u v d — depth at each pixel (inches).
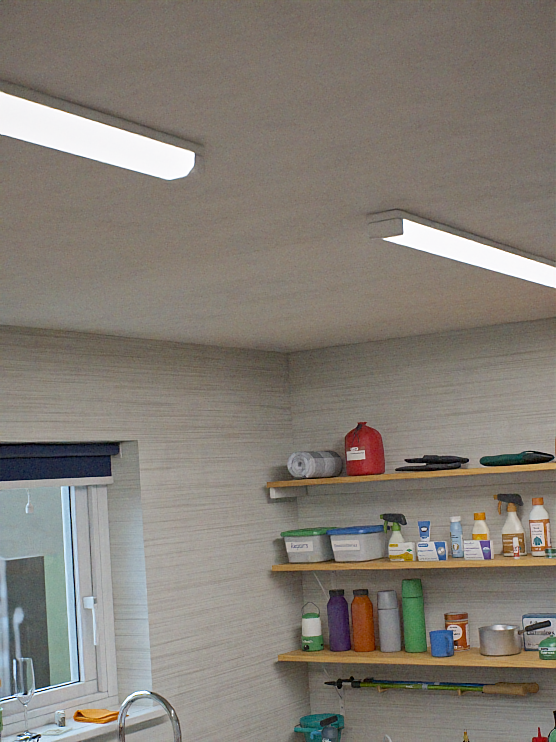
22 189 76.10
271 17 50.52
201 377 164.57
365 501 175.01
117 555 152.99
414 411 171.33
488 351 165.56
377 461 167.33
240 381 172.27
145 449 152.98
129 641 151.34
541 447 160.79
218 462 165.77
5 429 133.10
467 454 166.60
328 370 179.37
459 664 154.81
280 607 174.69
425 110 65.03
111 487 154.01
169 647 152.74
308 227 93.43
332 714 173.17
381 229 89.36
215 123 64.95
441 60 57.20
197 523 160.37
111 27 50.43
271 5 49.23
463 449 166.96
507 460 153.48
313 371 180.79
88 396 145.08
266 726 168.60
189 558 158.13
